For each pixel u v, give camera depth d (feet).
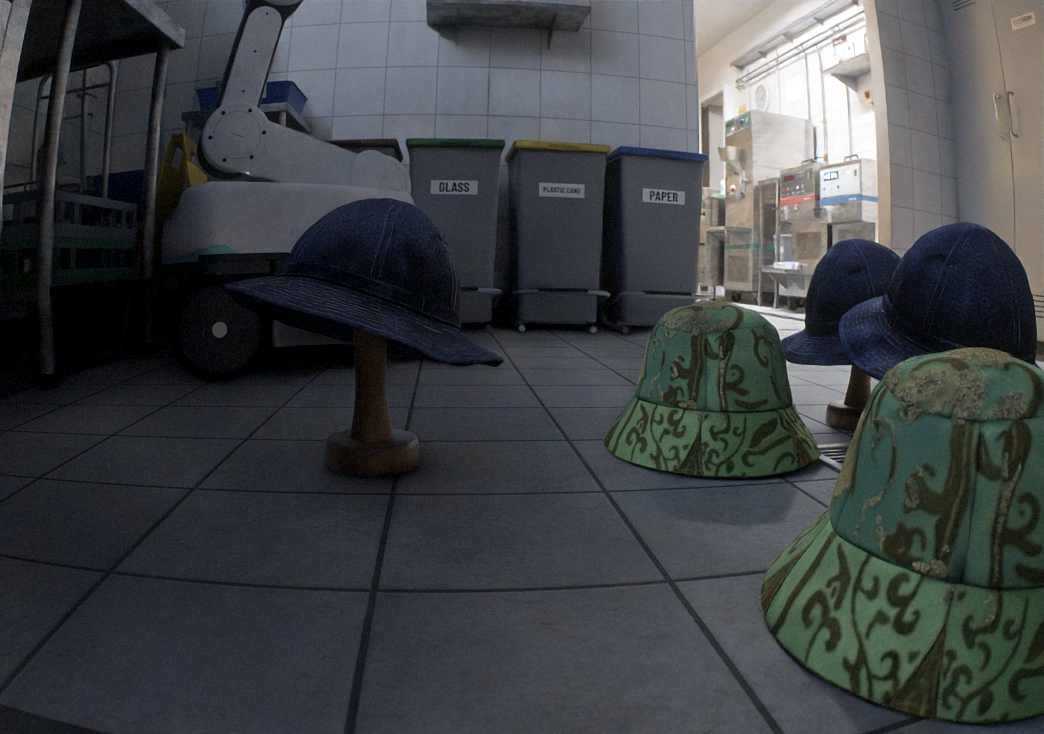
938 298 1.748
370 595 1.379
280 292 1.851
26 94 5.241
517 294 7.134
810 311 2.992
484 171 7.026
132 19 4.224
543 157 7.062
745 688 1.031
